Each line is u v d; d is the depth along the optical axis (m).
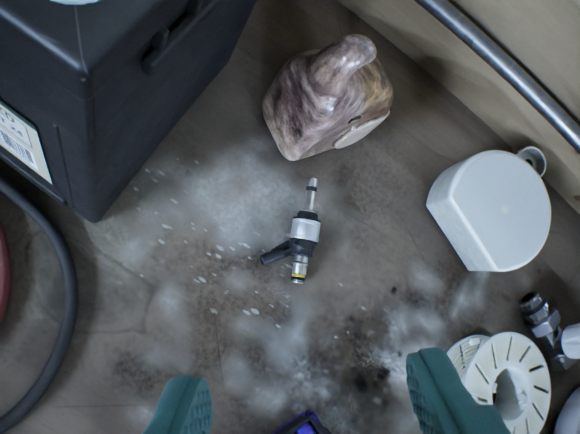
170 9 0.155
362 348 0.345
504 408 0.355
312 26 0.411
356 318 0.350
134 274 0.306
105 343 0.288
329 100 0.287
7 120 0.213
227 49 0.325
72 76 0.132
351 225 0.369
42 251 0.290
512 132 0.441
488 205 0.349
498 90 0.412
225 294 0.323
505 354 0.339
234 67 0.372
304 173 0.368
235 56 0.376
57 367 0.268
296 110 0.314
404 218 0.388
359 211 0.375
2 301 0.266
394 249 0.377
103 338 0.289
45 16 0.127
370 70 0.309
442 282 0.385
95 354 0.284
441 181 0.377
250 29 0.388
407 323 0.364
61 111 0.168
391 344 0.354
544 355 0.404
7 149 0.262
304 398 0.321
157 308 0.305
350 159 0.385
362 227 0.372
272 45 0.390
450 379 0.115
